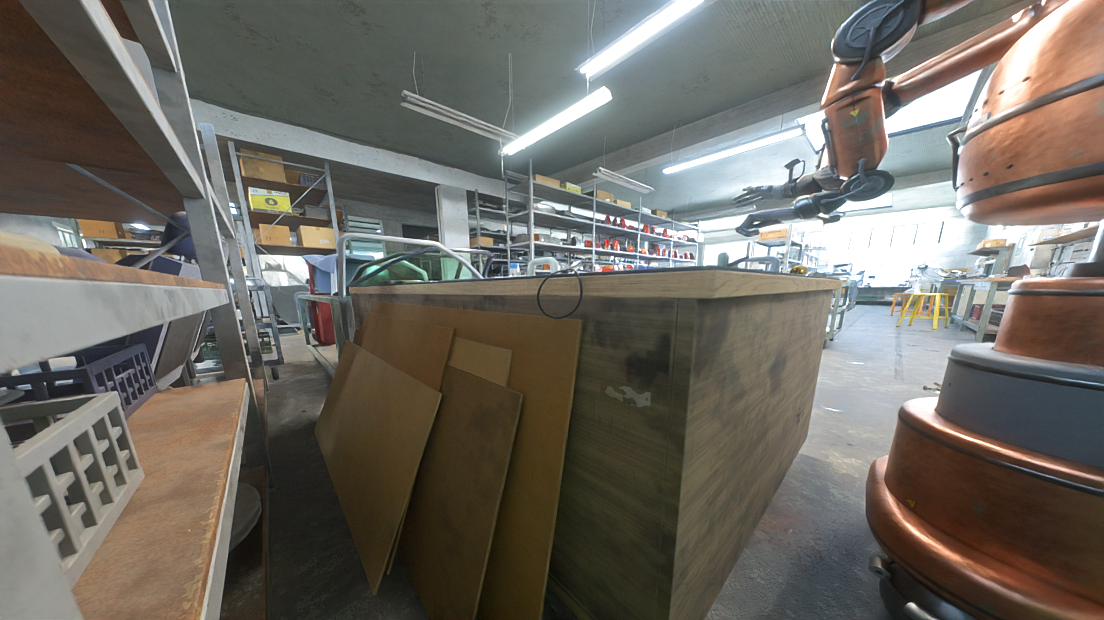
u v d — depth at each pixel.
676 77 3.132
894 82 0.714
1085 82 0.385
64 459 0.284
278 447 1.238
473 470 0.560
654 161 4.563
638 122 4.016
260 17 2.445
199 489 0.391
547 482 0.466
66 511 0.266
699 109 3.706
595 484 0.467
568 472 0.510
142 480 0.411
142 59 1.003
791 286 0.531
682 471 0.359
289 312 4.433
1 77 0.396
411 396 0.763
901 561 0.535
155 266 0.839
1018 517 0.455
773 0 2.277
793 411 0.839
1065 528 0.423
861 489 0.943
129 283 0.240
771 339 0.554
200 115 3.530
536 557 0.477
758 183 6.439
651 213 7.171
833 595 0.622
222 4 2.330
